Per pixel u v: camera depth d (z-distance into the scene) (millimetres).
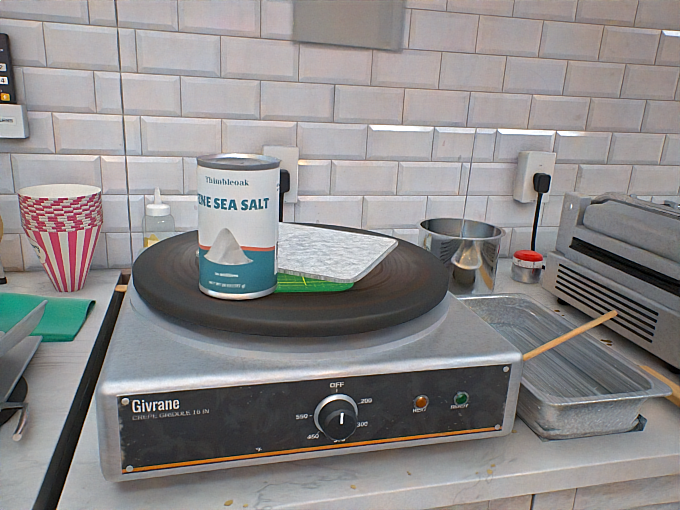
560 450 640
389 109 1193
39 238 952
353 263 702
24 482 548
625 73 1309
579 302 1007
